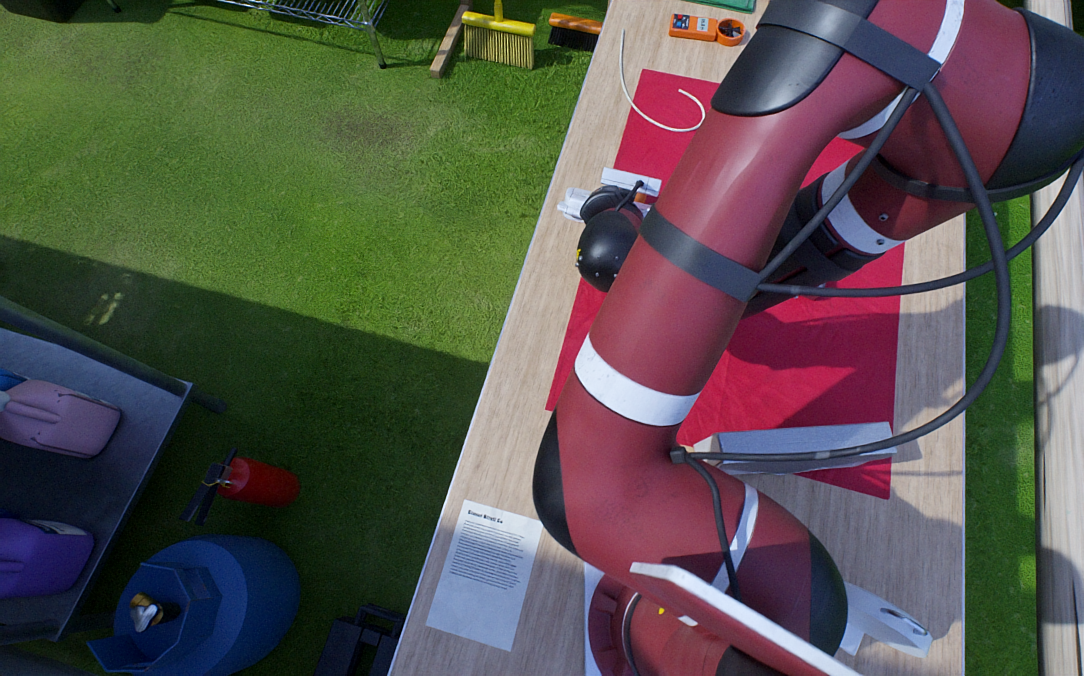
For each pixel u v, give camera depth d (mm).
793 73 327
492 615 788
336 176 1992
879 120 349
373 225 1919
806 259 520
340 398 1681
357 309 1802
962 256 993
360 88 2147
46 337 1092
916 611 785
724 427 883
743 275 374
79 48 2239
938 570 804
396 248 1884
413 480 1601
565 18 2129
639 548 459
